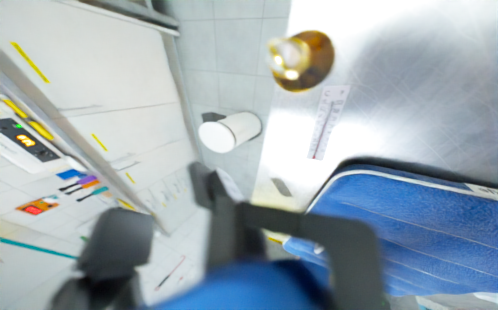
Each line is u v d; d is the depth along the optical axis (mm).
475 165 163
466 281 228
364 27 129
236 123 916
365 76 150
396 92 149
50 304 56
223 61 958
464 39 113
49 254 1331
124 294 69
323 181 265
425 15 113
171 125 1196
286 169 281
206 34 892
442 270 231
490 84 123
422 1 110
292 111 203
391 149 186
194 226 1985
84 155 773
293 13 140
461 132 150
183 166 1537
